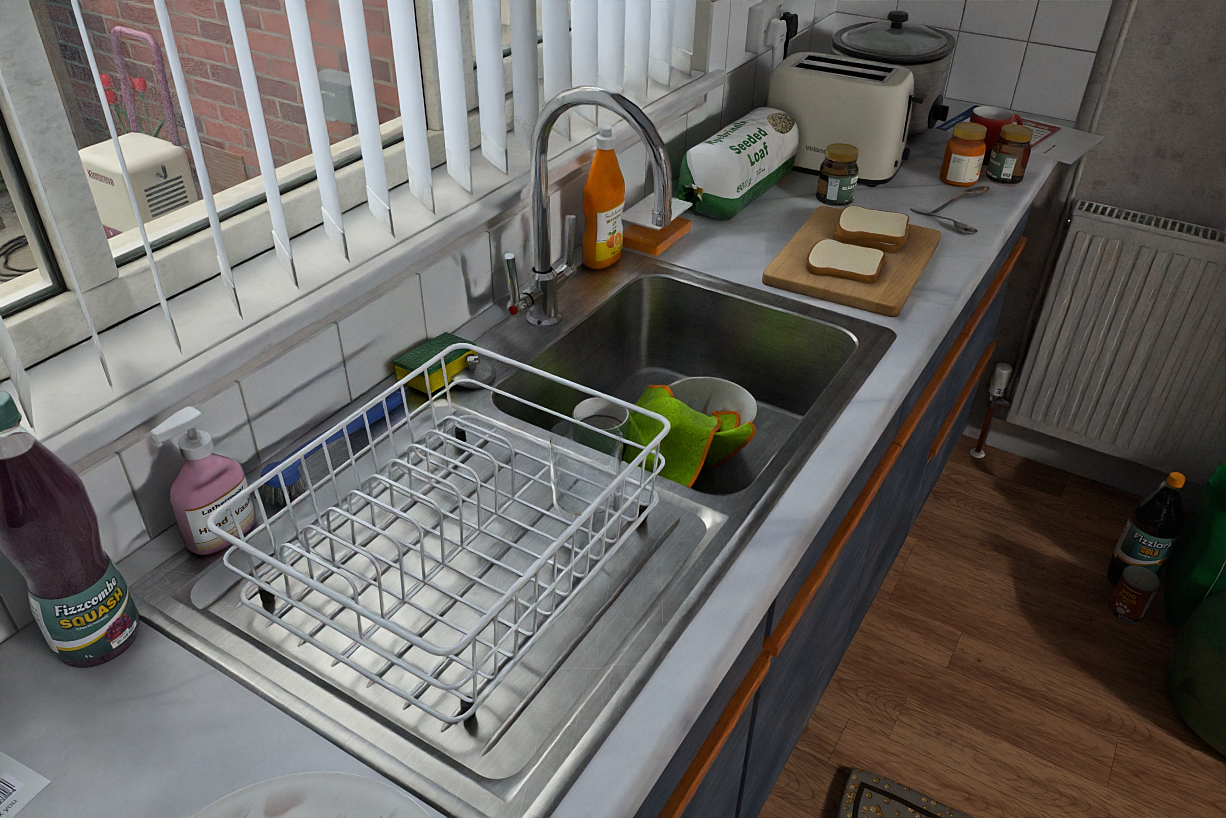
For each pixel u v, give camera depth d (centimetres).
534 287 136.5
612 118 161.3
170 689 88.1
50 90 91.6
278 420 114.2
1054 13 205.8
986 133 188.9
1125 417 232.6
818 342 144.2
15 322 96.5
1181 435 227.9
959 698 198.2
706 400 149.7
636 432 139.3
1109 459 249.8
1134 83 205.1
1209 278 207.0
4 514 78.4
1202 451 226.8
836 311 145.2
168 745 83.3
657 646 92.4
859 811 175.7
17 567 82.4
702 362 157.3
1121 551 219.0
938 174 188.9
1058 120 215.1
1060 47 208.5
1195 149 205.2
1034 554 232.5
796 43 215.1
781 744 156.5
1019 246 211.8
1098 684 201.6
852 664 204.8
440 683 86.4
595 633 94.6
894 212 163.4
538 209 130.3
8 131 91.5
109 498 97.3
